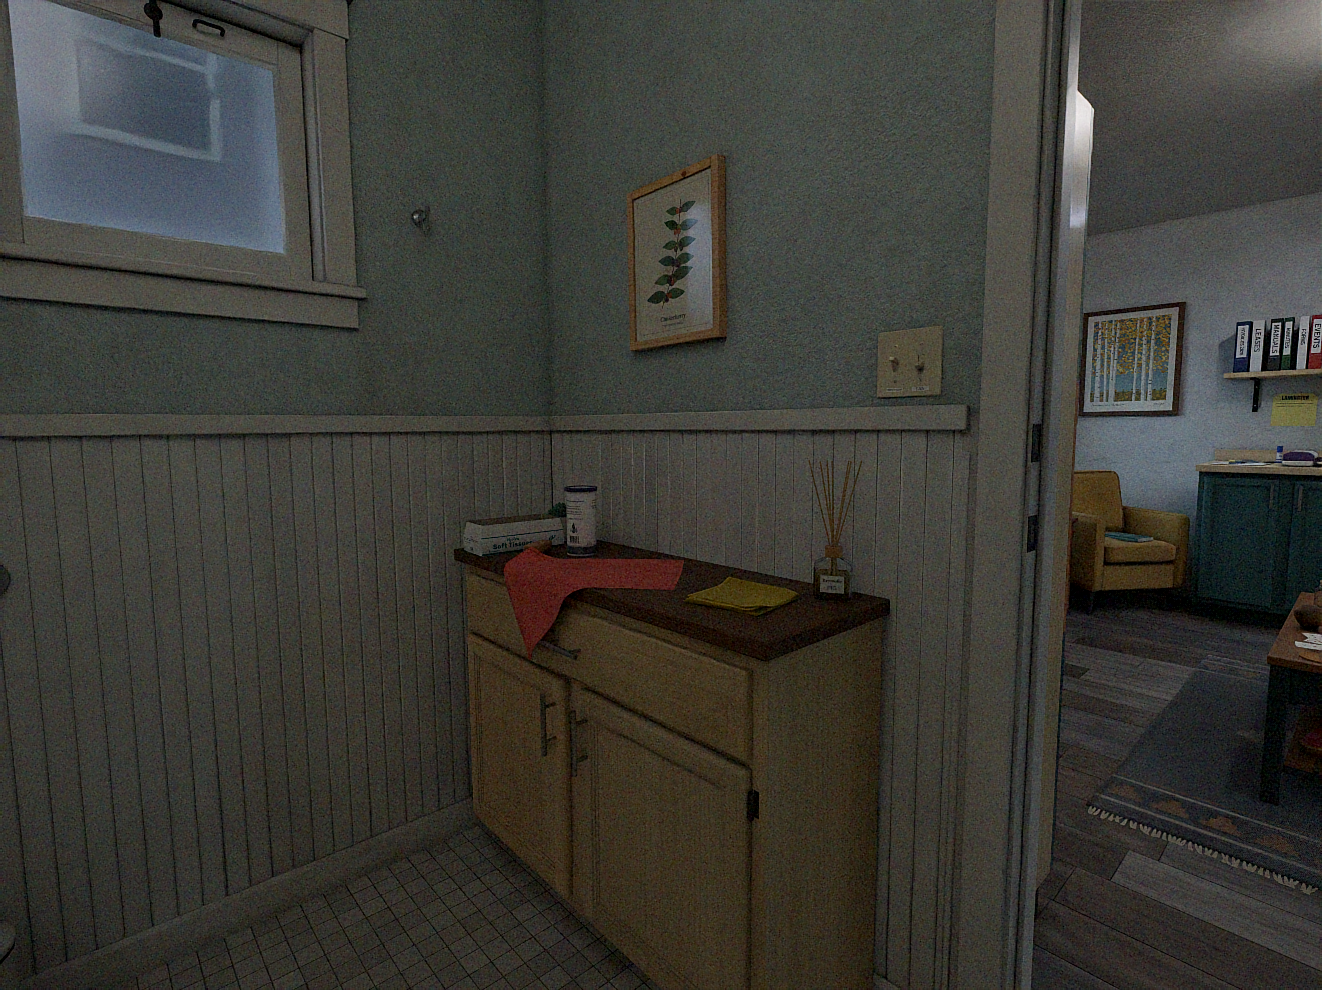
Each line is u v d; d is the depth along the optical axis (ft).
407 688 5.695
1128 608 13.318
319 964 4.615
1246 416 13.265
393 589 5.559
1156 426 14.365
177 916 4.679
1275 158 10.704
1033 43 3.105
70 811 4.254
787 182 4.243
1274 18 6.989
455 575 5.923
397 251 5.394
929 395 3.635
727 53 4.534
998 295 3.295
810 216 4.133
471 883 5.425
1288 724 8.128
